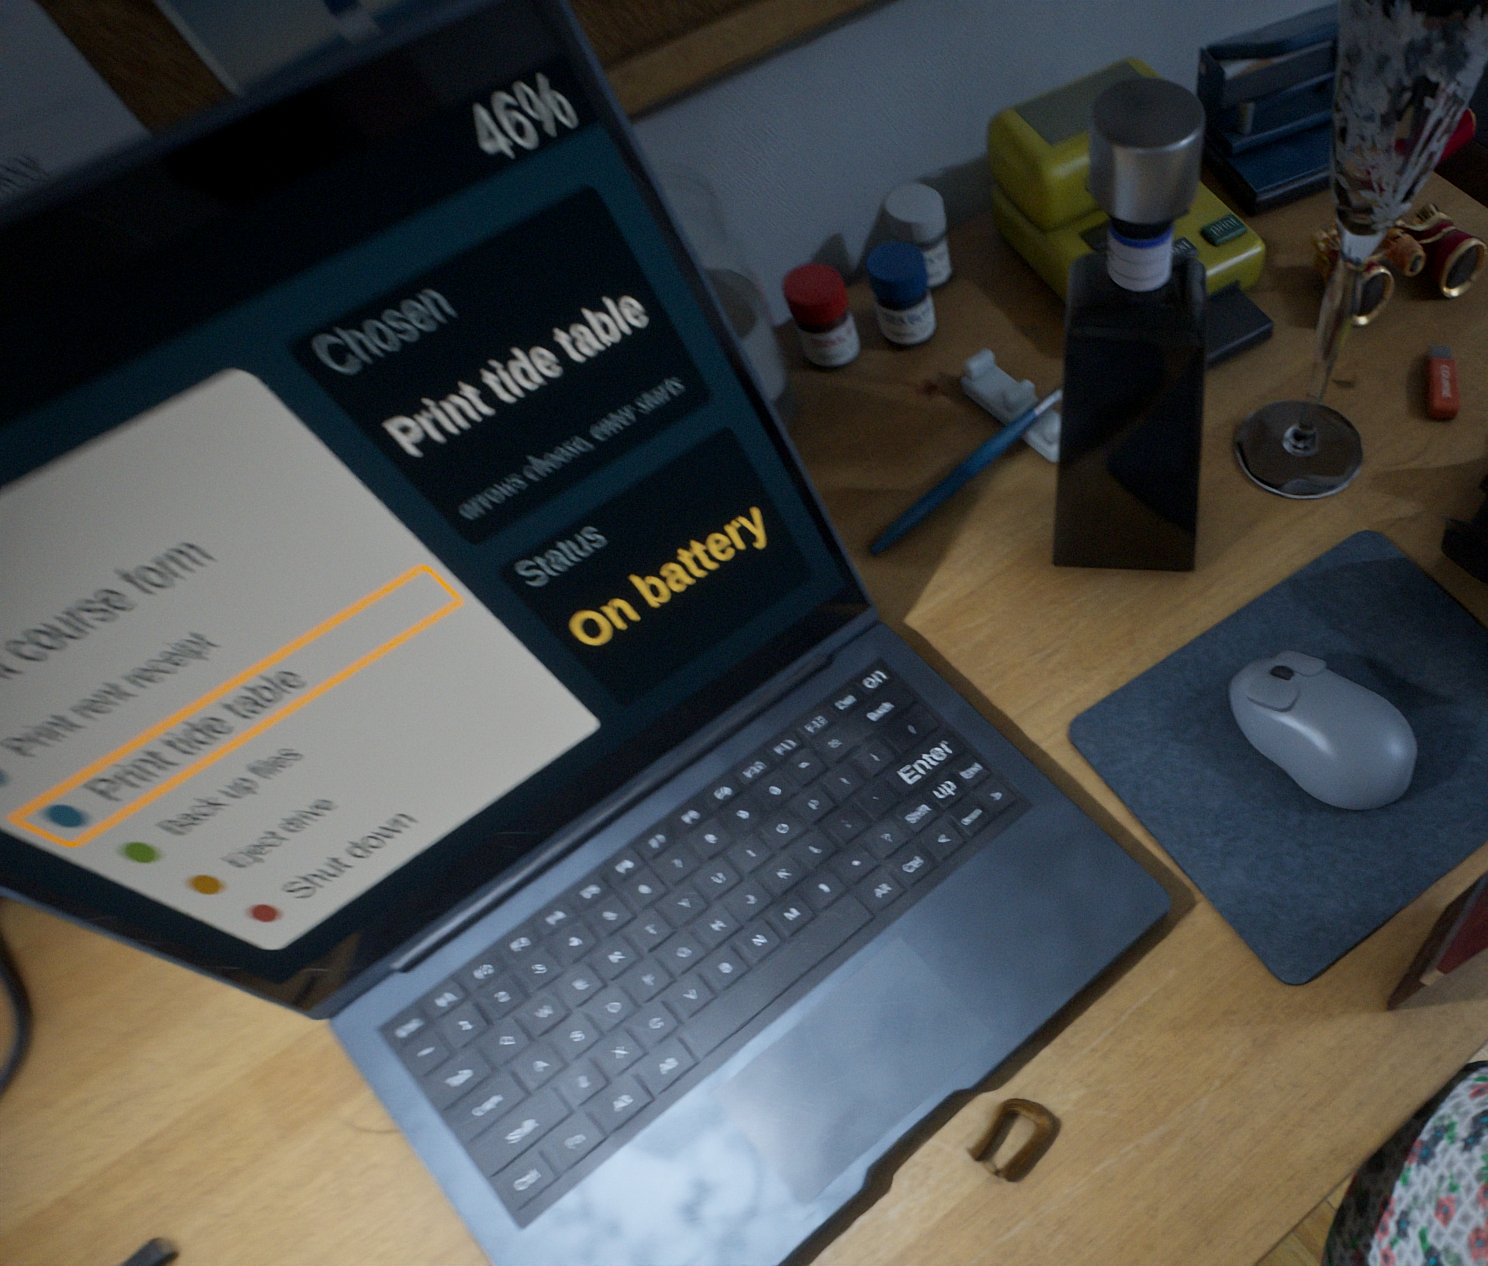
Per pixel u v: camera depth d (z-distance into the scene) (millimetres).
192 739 265
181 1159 339
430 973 351
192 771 269
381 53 213
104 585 234
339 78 211
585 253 260
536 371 269
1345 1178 342
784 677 391
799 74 426
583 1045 341
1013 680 413
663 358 289
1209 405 470
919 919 361
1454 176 584
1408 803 391
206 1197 335
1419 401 473
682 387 298
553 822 357
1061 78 514
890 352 481
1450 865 381
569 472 290
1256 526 444
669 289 279
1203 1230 334
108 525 228
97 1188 335
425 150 227
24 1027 351
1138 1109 349
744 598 356
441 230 237
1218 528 444
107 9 279
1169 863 384
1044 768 398
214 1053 353
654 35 371
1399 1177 364
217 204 210
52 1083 348
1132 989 365
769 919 360
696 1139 331
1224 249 466
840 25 422
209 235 212
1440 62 281
